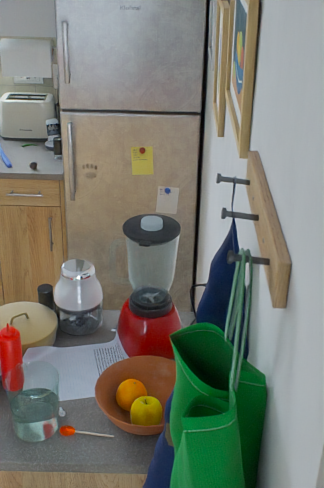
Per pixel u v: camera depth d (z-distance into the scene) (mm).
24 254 3159
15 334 1662
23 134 3227
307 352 748
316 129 731
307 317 752
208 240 2393
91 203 2951
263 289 1080
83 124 2777
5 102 3164
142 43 2618
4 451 1547
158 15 2567
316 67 739
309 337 740
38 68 3110
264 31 1142
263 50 1148
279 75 979
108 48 2628
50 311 1921
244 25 1332
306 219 770
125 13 2564
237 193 1494
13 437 1585
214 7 2072
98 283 1905
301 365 778
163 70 2668
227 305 1254
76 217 2985
